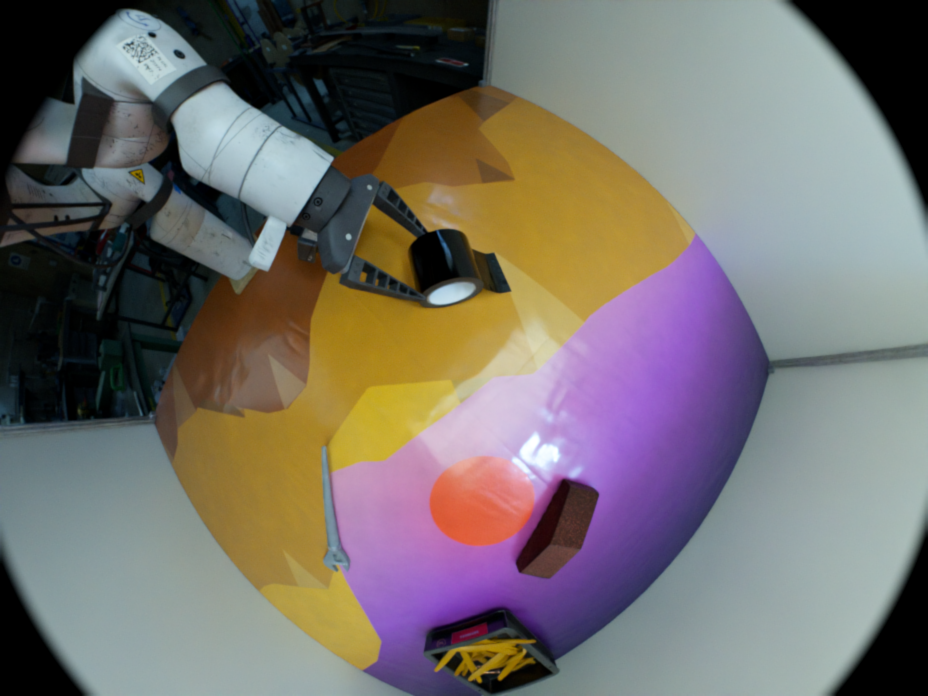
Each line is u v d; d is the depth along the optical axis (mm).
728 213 248
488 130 371
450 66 428
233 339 340
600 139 363
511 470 324
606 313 339
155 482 251
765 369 330
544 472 323
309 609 299
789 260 174
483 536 316
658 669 133
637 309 340
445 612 303
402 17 475
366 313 340
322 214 145
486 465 325
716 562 213
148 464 256
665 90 161
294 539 313
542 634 295
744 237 247
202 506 314
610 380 332
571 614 299
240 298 346
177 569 178
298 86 1566
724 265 337
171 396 332
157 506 224
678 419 326
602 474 322
